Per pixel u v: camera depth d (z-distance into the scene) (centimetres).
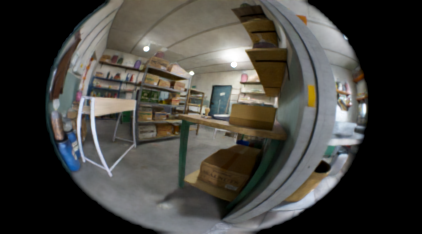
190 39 188.5
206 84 447.9
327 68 11.1
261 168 32.7
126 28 100.7
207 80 447.0
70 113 38.5
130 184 42.4
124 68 239.6
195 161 123.5
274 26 33.8
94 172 26.6
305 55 15.5
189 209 30.5
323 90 12.8
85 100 130.8
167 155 127.5
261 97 310.0
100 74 162.8
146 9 60.3
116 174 46.3
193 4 68.0
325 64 11.3
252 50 39.1
